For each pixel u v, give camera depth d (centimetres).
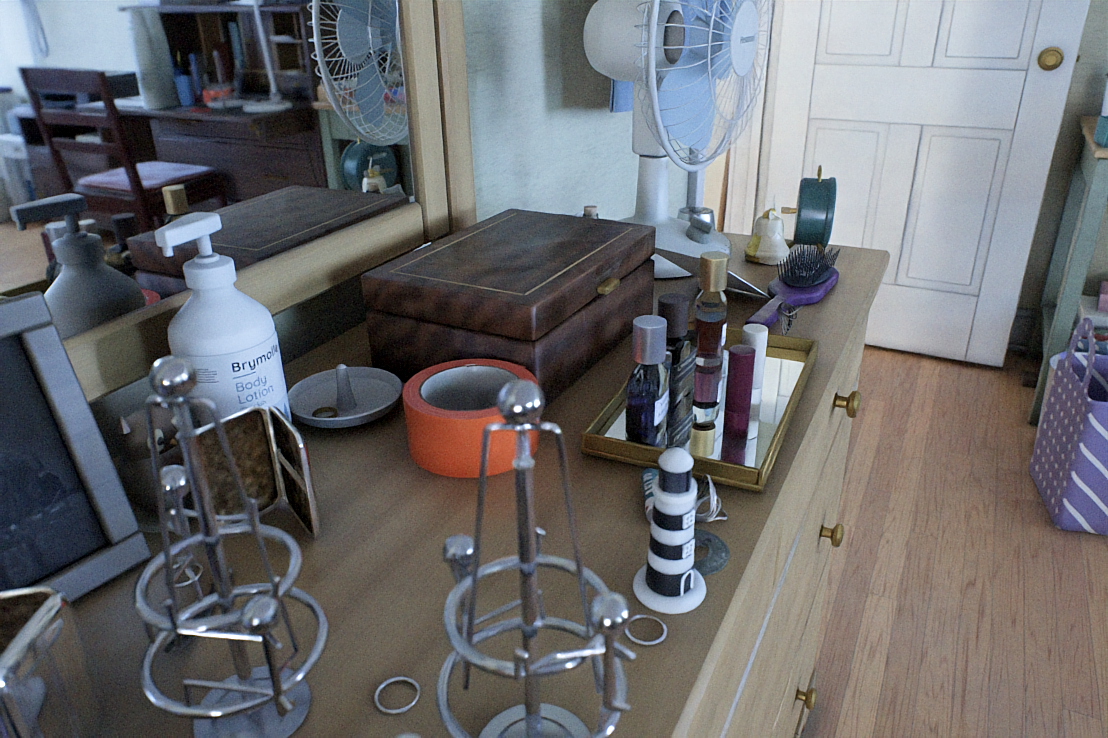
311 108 73.2
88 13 53.9
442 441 60.8
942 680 148.6
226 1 63.2
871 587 171.3
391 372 76.6
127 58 56.8
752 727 77.2
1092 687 146.5
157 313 61.8
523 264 75.6
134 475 54.3
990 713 141.8
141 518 56.8
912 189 254.4
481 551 53.9
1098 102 241.0
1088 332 180.1
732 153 280.1
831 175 263.8
